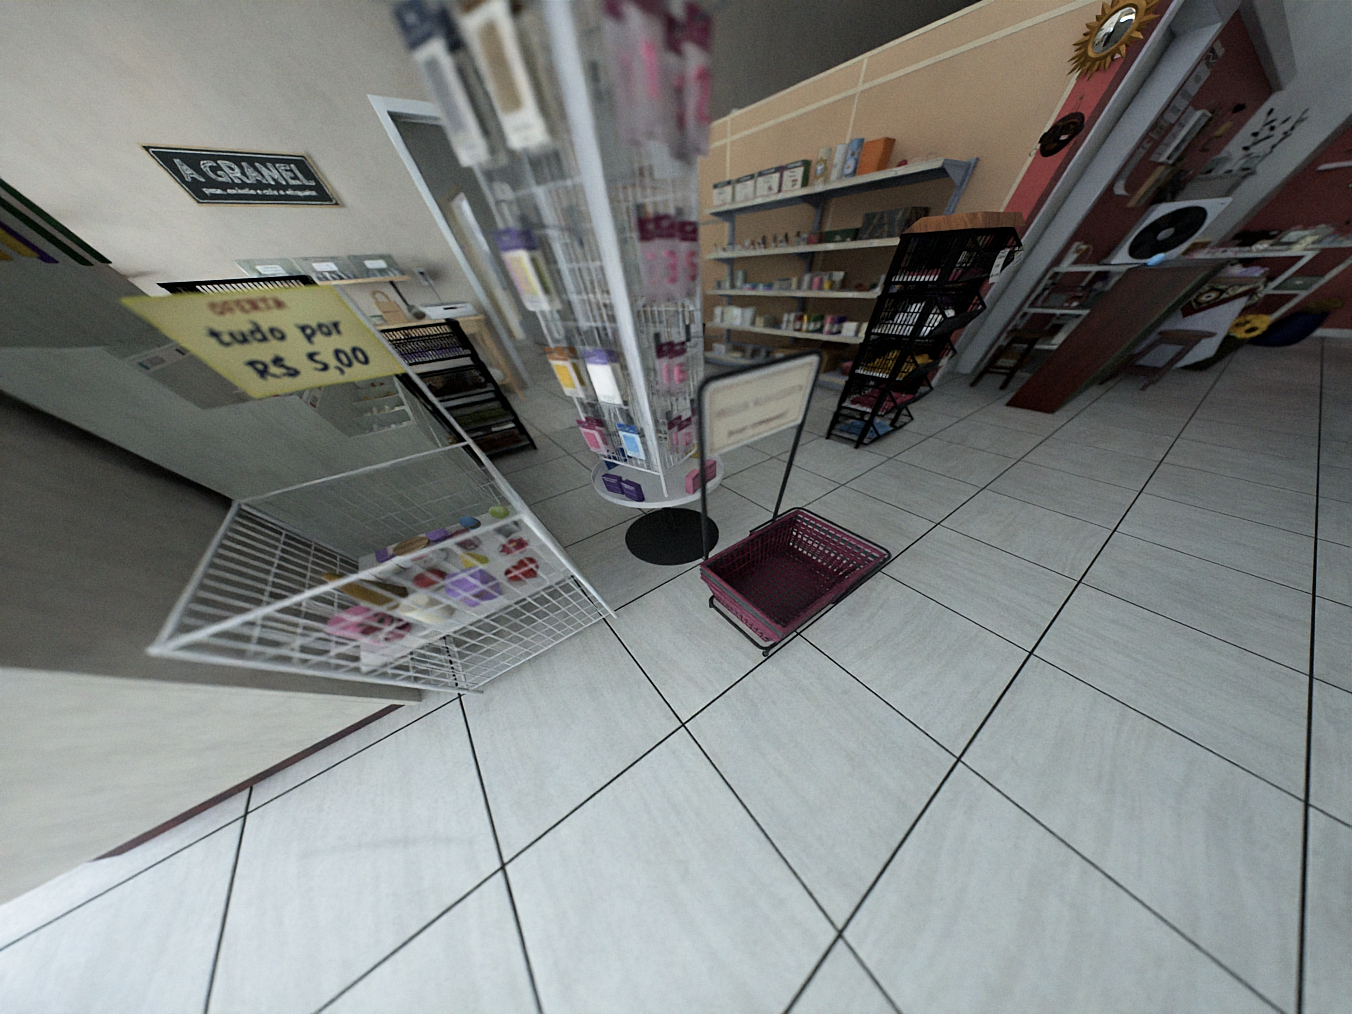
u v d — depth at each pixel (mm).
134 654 491
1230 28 1599
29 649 412
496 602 739
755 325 3113
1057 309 2461
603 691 932
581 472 1943
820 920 591
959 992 527
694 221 569
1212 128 2337
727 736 827
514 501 607
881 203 2128
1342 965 527
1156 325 2014
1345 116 2423
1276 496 1434
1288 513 1347
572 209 452
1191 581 1114
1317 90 2437
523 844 691
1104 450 1817
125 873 689
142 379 614
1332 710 801
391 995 554
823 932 581
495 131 412
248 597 710
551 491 1793
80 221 1626
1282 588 1074
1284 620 988
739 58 2590
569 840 692
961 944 563
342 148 1891
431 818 733
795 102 2140
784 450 2022
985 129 1667
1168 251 2082
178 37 1478
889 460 1858
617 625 1101
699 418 499
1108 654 936
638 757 802
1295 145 2592
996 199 1775
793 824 693
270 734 694
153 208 1704
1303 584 1082
